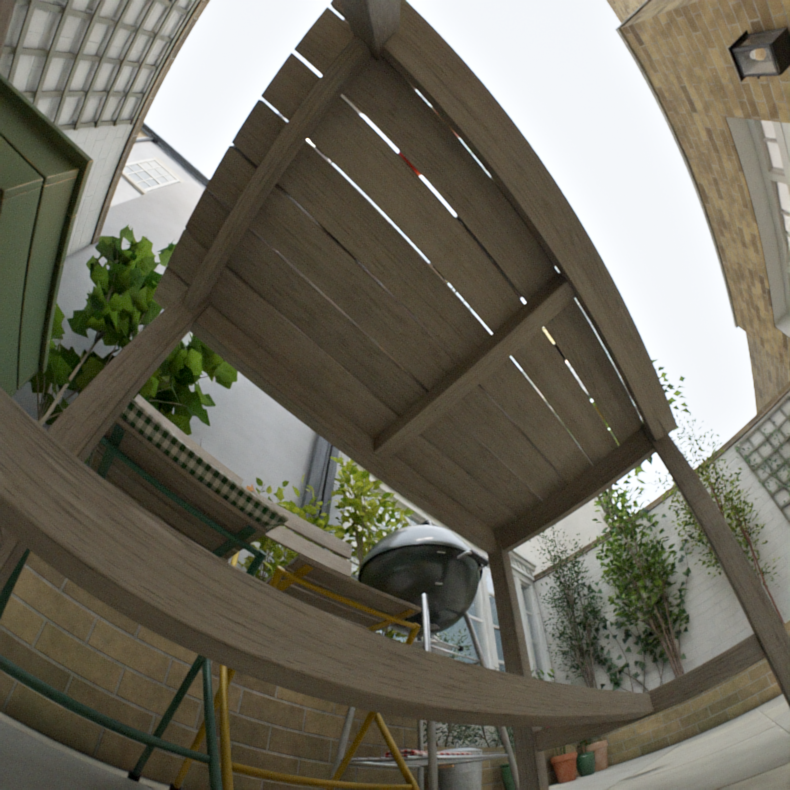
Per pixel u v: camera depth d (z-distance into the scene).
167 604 0.116
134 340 0.467
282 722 0.796
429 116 0.489
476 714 0.191
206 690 0.461
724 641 1.696
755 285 2.183
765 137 1.374
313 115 0.436
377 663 0.169
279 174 0.521
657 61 1.667
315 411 0.728
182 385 1.456
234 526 0.593
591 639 2.597
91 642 0.585
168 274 0.632
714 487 2.209
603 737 1.731
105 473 0.544
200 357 1.430
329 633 0.162
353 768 0.818
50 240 0.565
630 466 0.767
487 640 2.454
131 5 0.836
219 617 0.129
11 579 0.359
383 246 0.602
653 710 0.412
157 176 6.829
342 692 0.152
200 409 1.406
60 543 0.096
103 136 1.262
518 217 0.563
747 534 1.832
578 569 3.008
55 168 0.473
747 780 0.197
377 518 1.902
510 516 0.972
